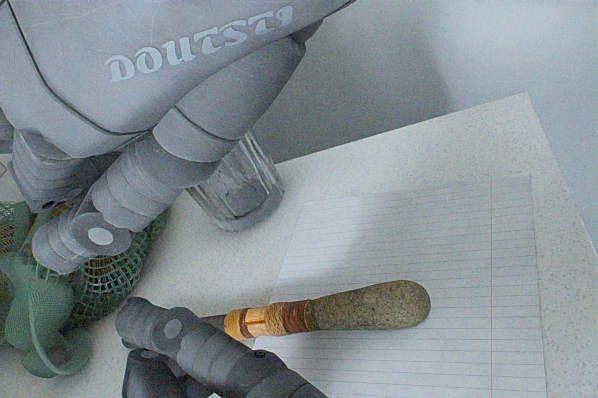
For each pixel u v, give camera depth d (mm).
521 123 364
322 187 409
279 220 402
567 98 773
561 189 305
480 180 338
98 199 133
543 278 267
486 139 367
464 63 754
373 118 838
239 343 165
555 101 779
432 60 756
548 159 327
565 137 821
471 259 295
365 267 325
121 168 129
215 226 434
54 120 102
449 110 811
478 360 249
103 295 391
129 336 180
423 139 399
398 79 784
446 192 344
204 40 89
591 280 255
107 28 89
